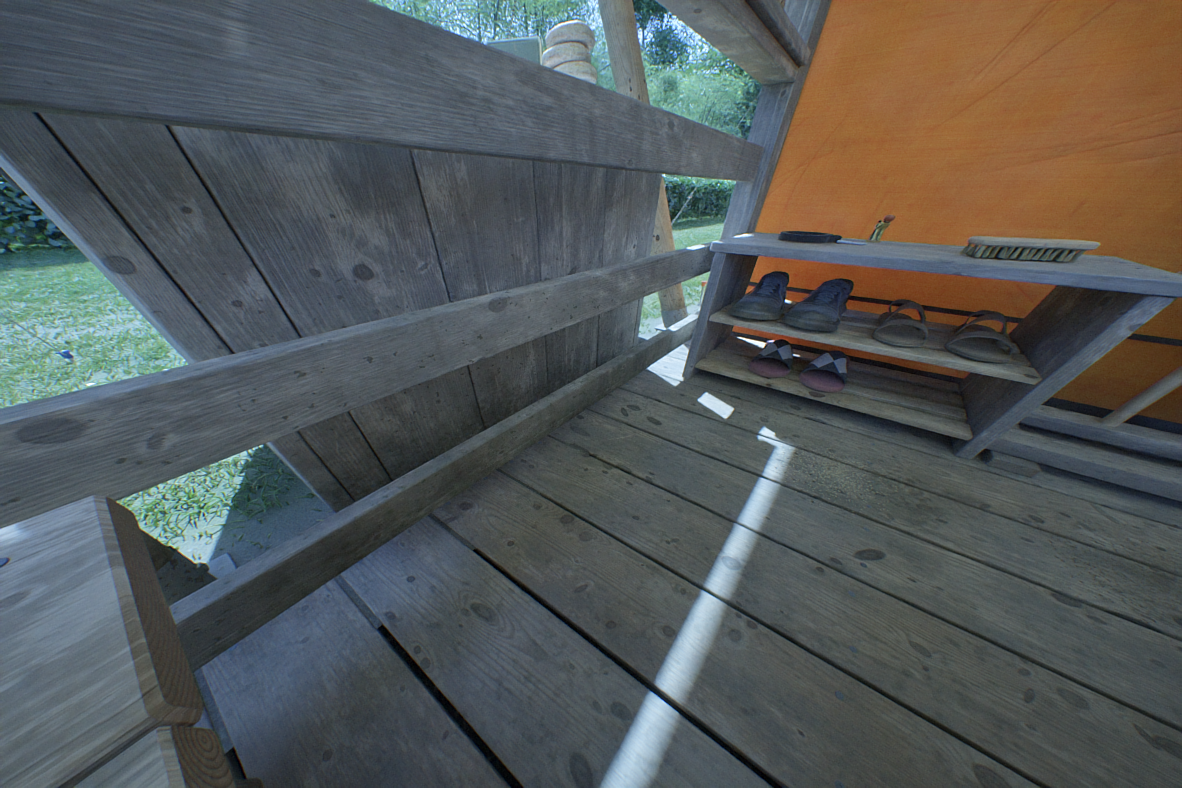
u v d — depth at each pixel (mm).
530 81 327
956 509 636
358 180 372
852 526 599
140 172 265
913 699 394
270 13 195
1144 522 616
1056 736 369
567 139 390
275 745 354
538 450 762
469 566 525
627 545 572
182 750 99
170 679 116
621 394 978
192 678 125
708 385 1032
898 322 761
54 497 212
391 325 330
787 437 817
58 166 238
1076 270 542
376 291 436
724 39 568
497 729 367
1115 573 530
